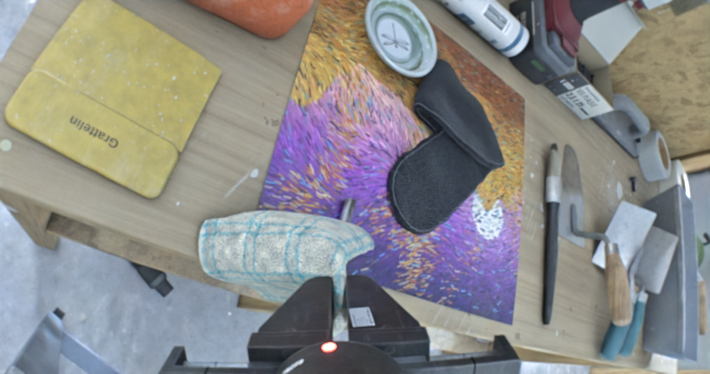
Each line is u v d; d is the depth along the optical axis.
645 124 0.782
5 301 0.757
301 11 0.324
